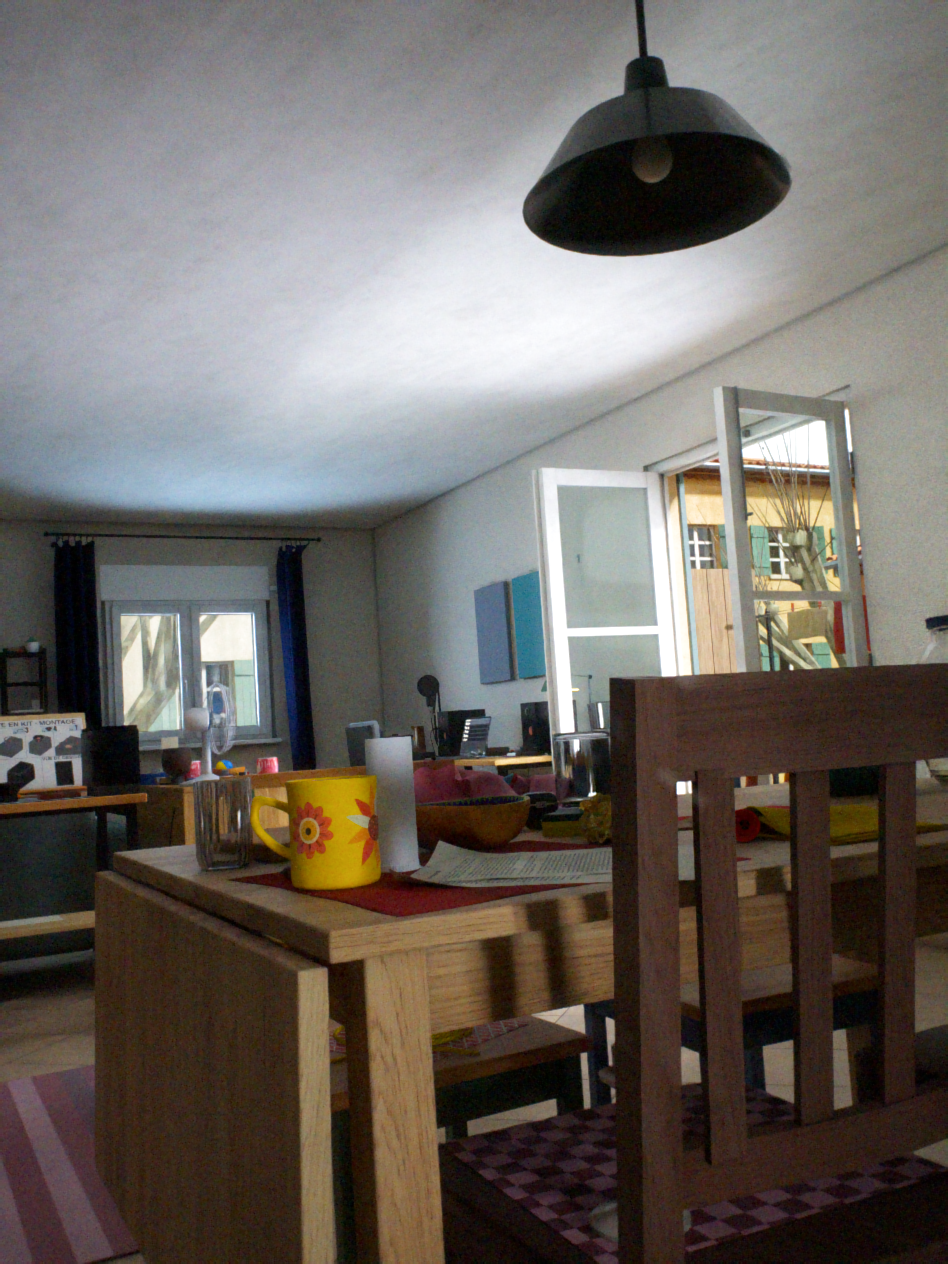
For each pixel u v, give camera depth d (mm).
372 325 4514
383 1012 898
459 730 6886
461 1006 942
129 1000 1370
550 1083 1600
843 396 4578
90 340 4477
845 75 2947
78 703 7591
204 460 6456
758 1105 1269
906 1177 1051
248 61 2719
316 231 3650
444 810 1296
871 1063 1413
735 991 837
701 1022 832
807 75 2936
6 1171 2486
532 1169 1128
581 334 4776
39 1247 2088
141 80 2768
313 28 2610
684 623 5759
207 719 4717
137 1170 1310
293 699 8169
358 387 5299
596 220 1775
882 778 901
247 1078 925
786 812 1282
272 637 8440
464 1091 1534
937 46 2844
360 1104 907
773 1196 1028
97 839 4558
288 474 6924
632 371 5327
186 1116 1106
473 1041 1624
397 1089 896
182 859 1455
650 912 804
